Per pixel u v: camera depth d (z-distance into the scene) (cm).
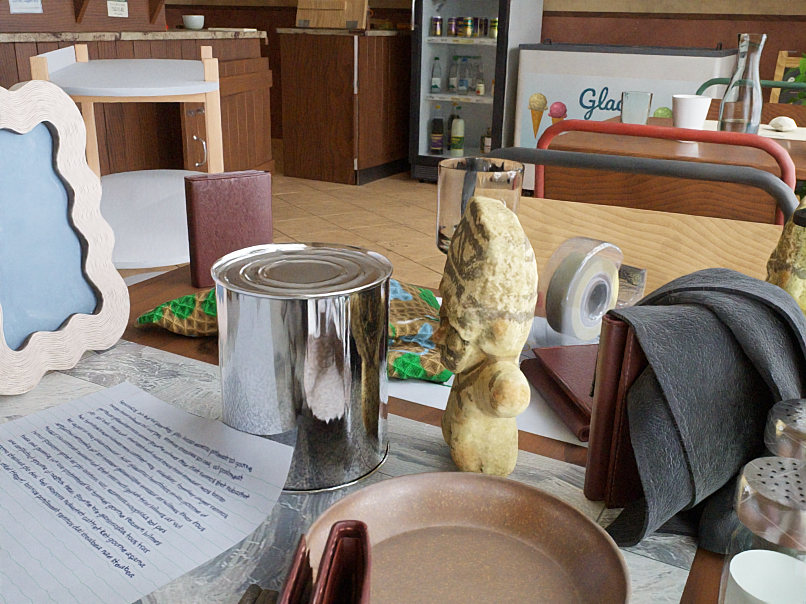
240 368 43.5
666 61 415.0
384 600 36.3
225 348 44.2
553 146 176.1
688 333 40.1
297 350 42.0
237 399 44.4
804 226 41.1
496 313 40.6
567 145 174.7
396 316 65.9
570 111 446.2
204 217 76.6
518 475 47.3
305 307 41.3
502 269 40.1
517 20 465.5
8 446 49.1
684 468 39.5
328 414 43.7
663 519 39.4
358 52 474.0
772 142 123.4
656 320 40.7
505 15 450.6
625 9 480.4
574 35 498.8
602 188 140.1
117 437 50.4
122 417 52.9
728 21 455.6
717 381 40.2
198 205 76.0
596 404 43.1
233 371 44.0
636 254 103.1
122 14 321.7
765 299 40.4
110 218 211.7
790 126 198.1
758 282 42.4
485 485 42.4
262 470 43.7
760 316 40.4
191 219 76.5
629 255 103.5
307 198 463.7
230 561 39.4
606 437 43.5
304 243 50.4
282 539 41.1
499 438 45.2
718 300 40.9
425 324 62.2
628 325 41.4
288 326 41.6
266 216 80.3
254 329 42.1
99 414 53.2
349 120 489.9
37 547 39.9
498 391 40.4
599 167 102.1
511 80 473.8
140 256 179.5
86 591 37.0
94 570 38.4
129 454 48.5
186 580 38.0
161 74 201.7
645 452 39.1
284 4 593.2
